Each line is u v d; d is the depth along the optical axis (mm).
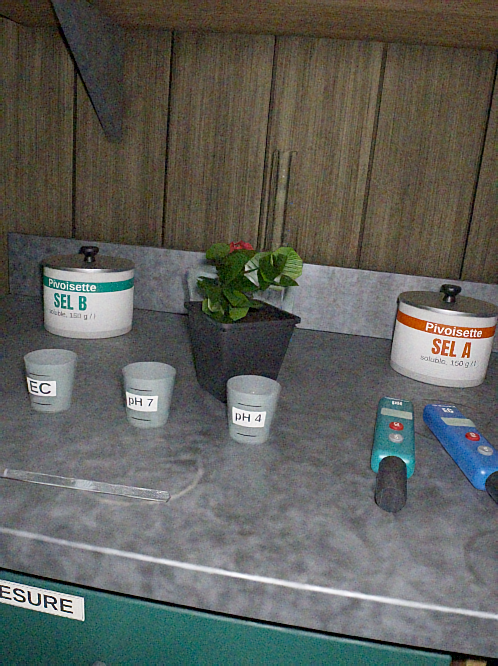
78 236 853
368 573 300
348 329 801
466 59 706
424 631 283
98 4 650
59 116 809
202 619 323
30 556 311
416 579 298
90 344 655
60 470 376
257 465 408
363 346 750
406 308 632
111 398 505
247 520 340
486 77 708
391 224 776
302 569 299
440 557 318
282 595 290
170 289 828
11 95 811
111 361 603
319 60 734
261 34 732
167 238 832
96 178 825
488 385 633
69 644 346
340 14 616
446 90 720
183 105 777
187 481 378
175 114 782
